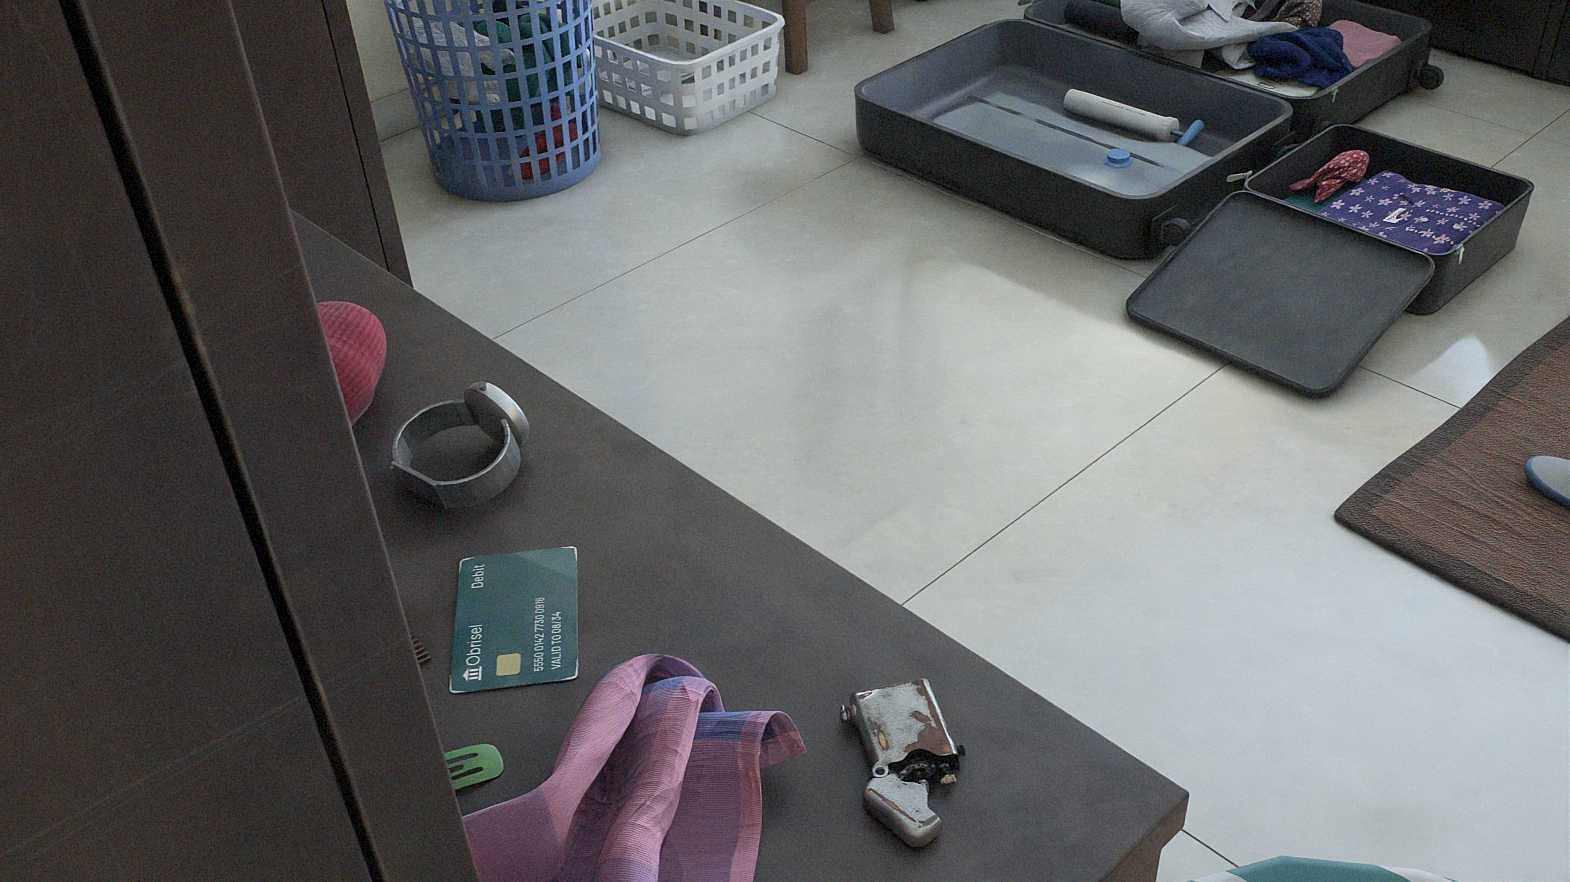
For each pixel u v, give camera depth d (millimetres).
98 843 222
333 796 252
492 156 2527
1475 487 1852
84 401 191
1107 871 541
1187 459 1937
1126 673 1644
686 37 3017
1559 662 1628
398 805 266
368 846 268
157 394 198
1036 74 2858
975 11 3175
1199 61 2673
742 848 555
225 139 191
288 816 247
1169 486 1895
